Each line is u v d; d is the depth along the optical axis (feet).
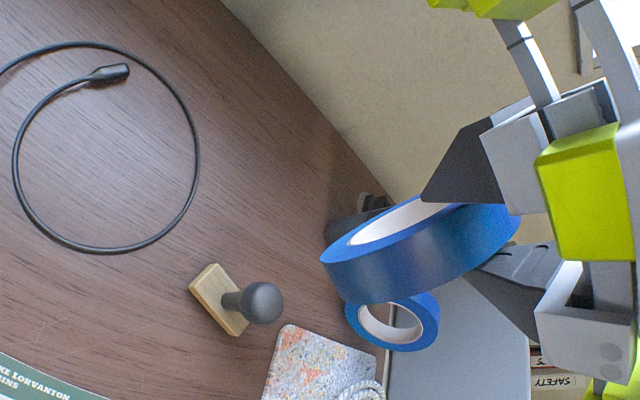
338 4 0.889
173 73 0.685
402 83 1.135
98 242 0.472
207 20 0.813
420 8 0.842
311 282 0.994
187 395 0.539
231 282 0.666
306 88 1.250
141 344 0.494
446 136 1.332
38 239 0.373
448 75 1.049
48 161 0.406
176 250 0.618
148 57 0.622
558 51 0.808
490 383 1.118
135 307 0.506
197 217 0.684
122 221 0.523
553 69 0.876
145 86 0.610
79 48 0.465
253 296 0.526
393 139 1.427
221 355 0.644
